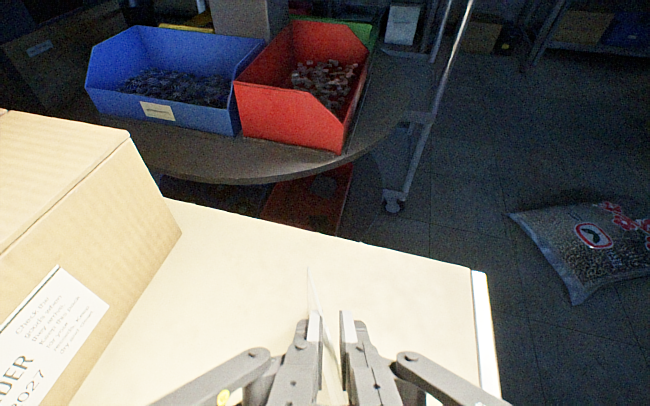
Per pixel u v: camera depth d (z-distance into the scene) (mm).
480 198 1378
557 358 930
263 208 610
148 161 396
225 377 102
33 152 172
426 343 207
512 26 2393
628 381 889
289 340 208
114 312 205
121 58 480
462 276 240
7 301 138
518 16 2465
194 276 240
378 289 233
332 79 529
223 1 436
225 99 493
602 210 1184
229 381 100
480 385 191
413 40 2627
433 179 1461
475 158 1566
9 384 146
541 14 2416
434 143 1651
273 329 213
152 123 439
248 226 274
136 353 202
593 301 1052
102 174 175
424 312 221
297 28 517
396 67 579
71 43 1857
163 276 240
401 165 1303
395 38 2546
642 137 1689
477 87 2070
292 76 496
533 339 967
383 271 243
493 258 1167
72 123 192
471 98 1971
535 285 1092
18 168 163
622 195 1391
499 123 1780
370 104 489
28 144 177
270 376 112
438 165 1530
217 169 384
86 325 184
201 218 280
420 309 222
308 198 698
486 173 1490
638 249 1062
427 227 1267
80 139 181
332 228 640
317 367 121
